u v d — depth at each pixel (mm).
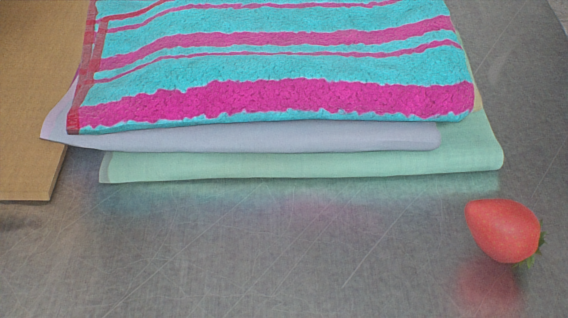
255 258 298
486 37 435
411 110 336
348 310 279
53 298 280
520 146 357
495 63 414
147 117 326
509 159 350
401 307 280
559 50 426
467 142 340
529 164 347
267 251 301
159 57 355
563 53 424
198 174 329
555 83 400
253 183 332
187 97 328
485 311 280
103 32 395
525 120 374
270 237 307
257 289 285
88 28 407
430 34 366
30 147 339
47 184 319
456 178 338
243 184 332
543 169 345
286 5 395
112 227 309
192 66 338
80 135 337
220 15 385
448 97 337
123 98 332
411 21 379
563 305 283
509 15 457
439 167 334
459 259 300
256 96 329
